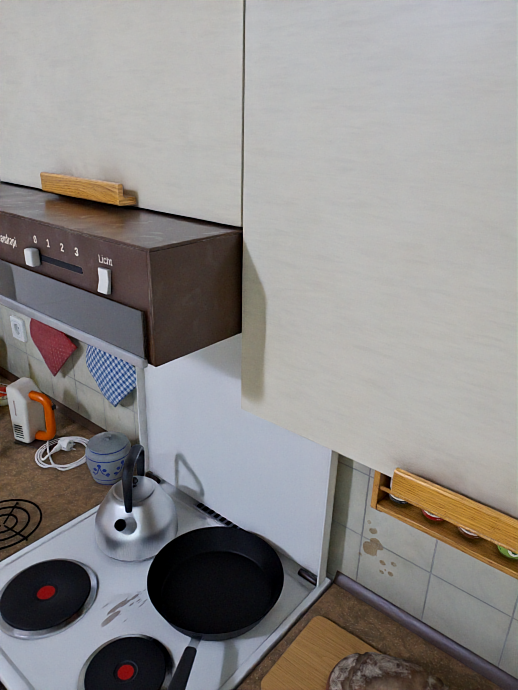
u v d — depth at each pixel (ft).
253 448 3.962
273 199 2.005
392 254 1.759
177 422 4.489
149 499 4.061
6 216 2.411
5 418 5.889
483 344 1.650
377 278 1.820
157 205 2.431
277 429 3.746
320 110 1.777
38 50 2.671
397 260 1.754
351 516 3.697
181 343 2.073
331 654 3.350
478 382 1.695
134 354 2.029
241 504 4.233
